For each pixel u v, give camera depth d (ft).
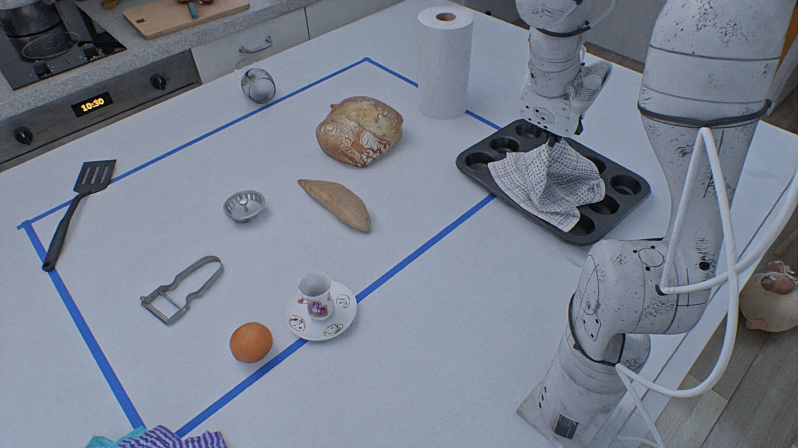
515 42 4.888
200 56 4.707
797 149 3.645
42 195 3.427
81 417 2.312
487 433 2.239
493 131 3.851
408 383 2.416
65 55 4.204
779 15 1.071
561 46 2.110
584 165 3.136
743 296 5.514
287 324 2.662
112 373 2.470
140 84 4.457
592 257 1.563
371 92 4.278
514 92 4.241
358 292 2.802
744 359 5.313
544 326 2.625
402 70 4.534
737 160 1.238
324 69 4.574
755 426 4.801
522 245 3.026
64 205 3.349
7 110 3.768
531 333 2.597
